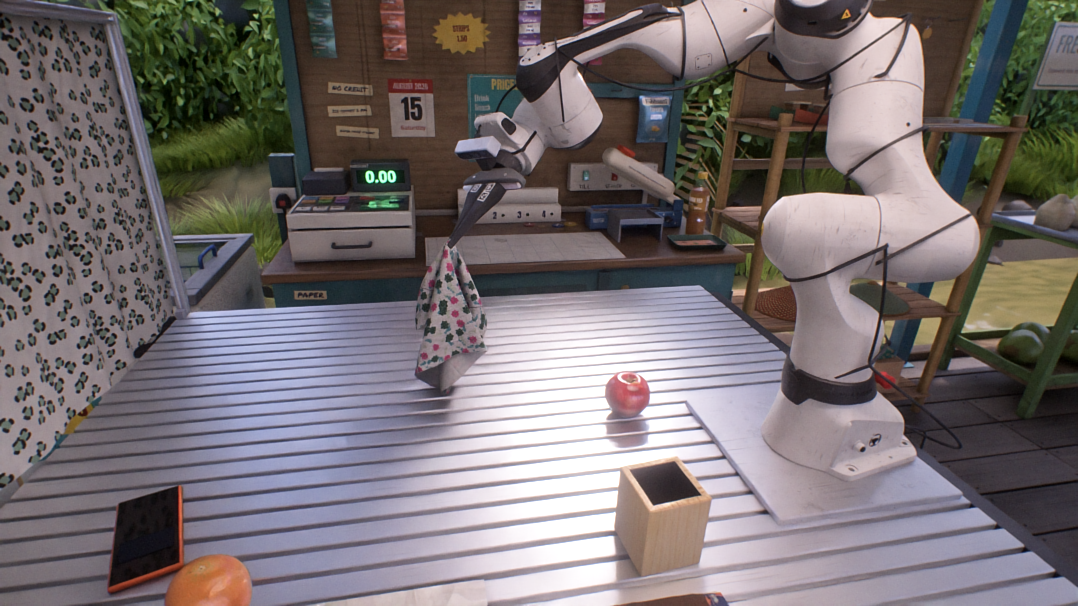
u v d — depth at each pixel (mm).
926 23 2093
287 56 1781
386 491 770
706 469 827
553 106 918
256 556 670
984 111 2398
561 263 1632
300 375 1044
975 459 2220
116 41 1042
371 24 1807
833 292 726
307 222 1535
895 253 685
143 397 965
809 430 808
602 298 1420
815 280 731
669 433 906
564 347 1172
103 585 624
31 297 825
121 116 1094
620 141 2118
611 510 753
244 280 1863
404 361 1101
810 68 822
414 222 1800
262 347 1140
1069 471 2165
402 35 1775
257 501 747
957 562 693
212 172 5902
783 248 729
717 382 1056
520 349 1158
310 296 1548
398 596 619
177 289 1249
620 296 1436
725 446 857
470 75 1924
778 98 2141
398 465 819
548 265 1626
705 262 1723
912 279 713
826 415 790
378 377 1044
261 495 757
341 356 1123
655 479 692
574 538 708
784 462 826
